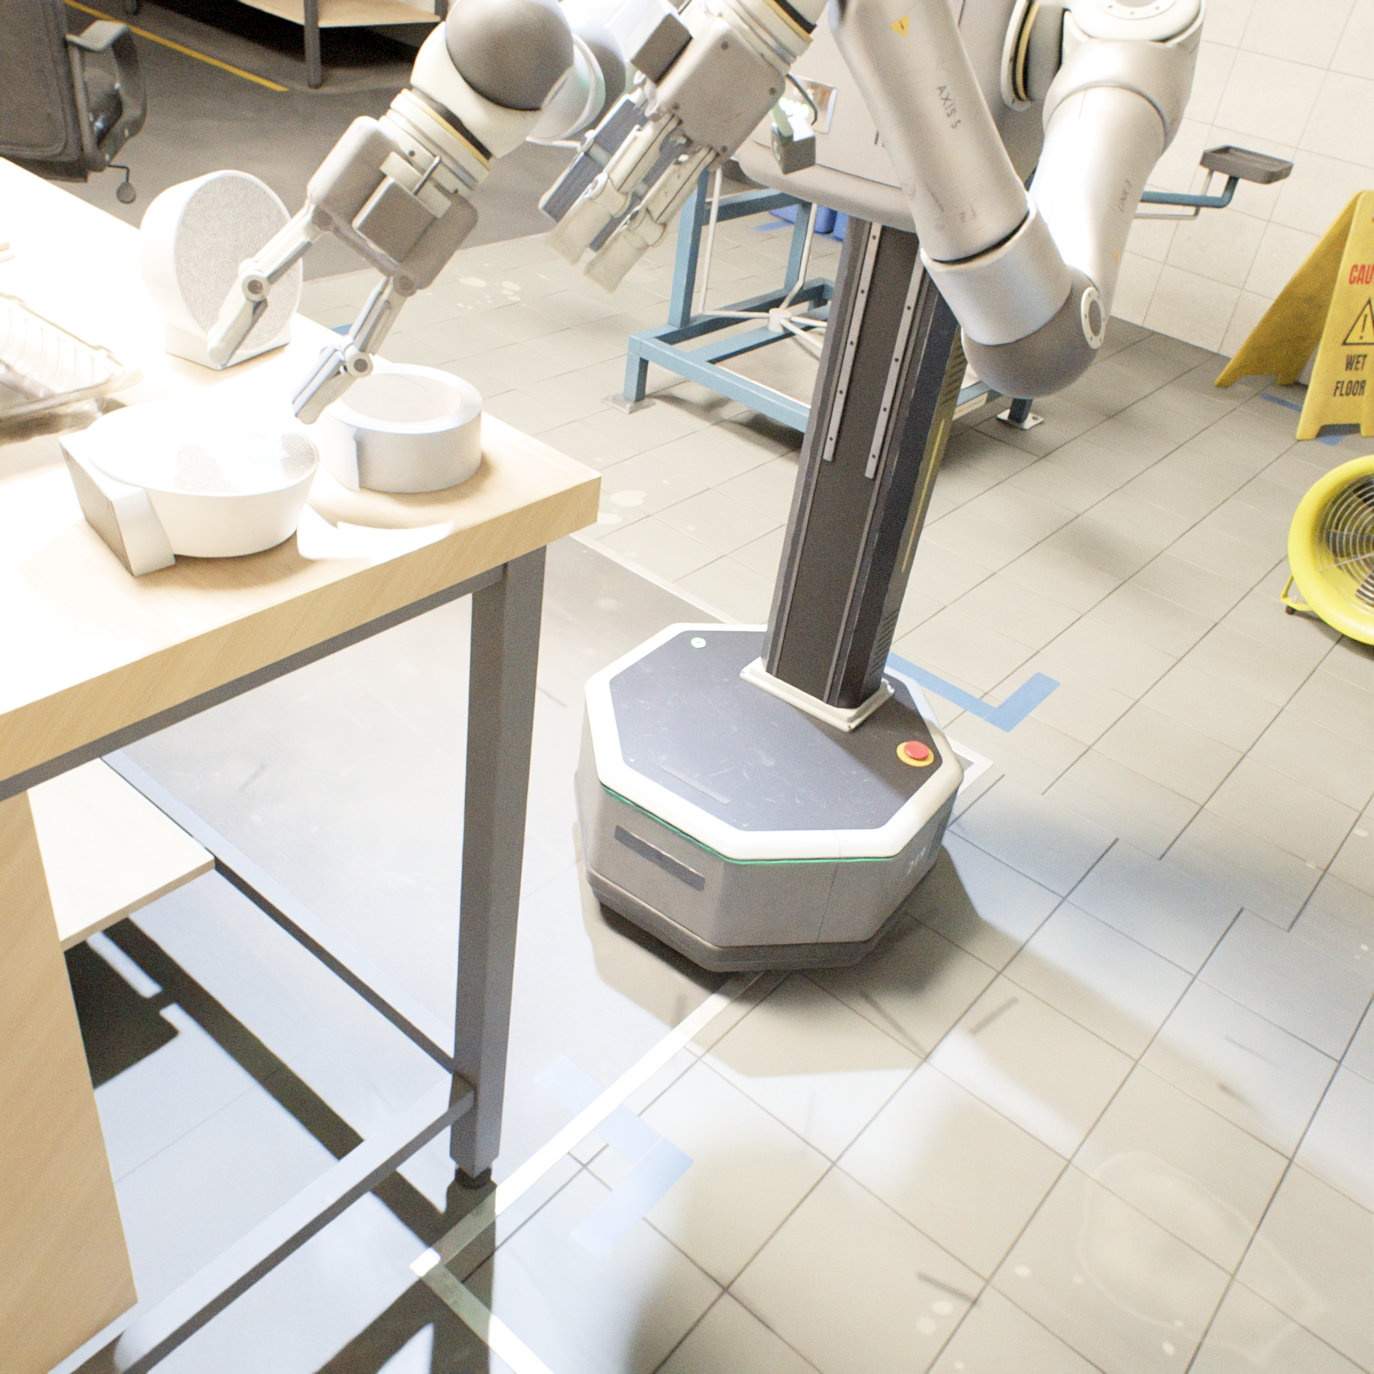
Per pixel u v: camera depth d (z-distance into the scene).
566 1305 1.313
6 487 0.804
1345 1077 1.701
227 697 0.788
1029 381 0.903
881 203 1.190
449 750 1.980
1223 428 3.505
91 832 1.474
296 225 0.739
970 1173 1.504
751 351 3.040
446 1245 1.345
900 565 1.625
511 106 0.746
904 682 1.839
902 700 1.800
